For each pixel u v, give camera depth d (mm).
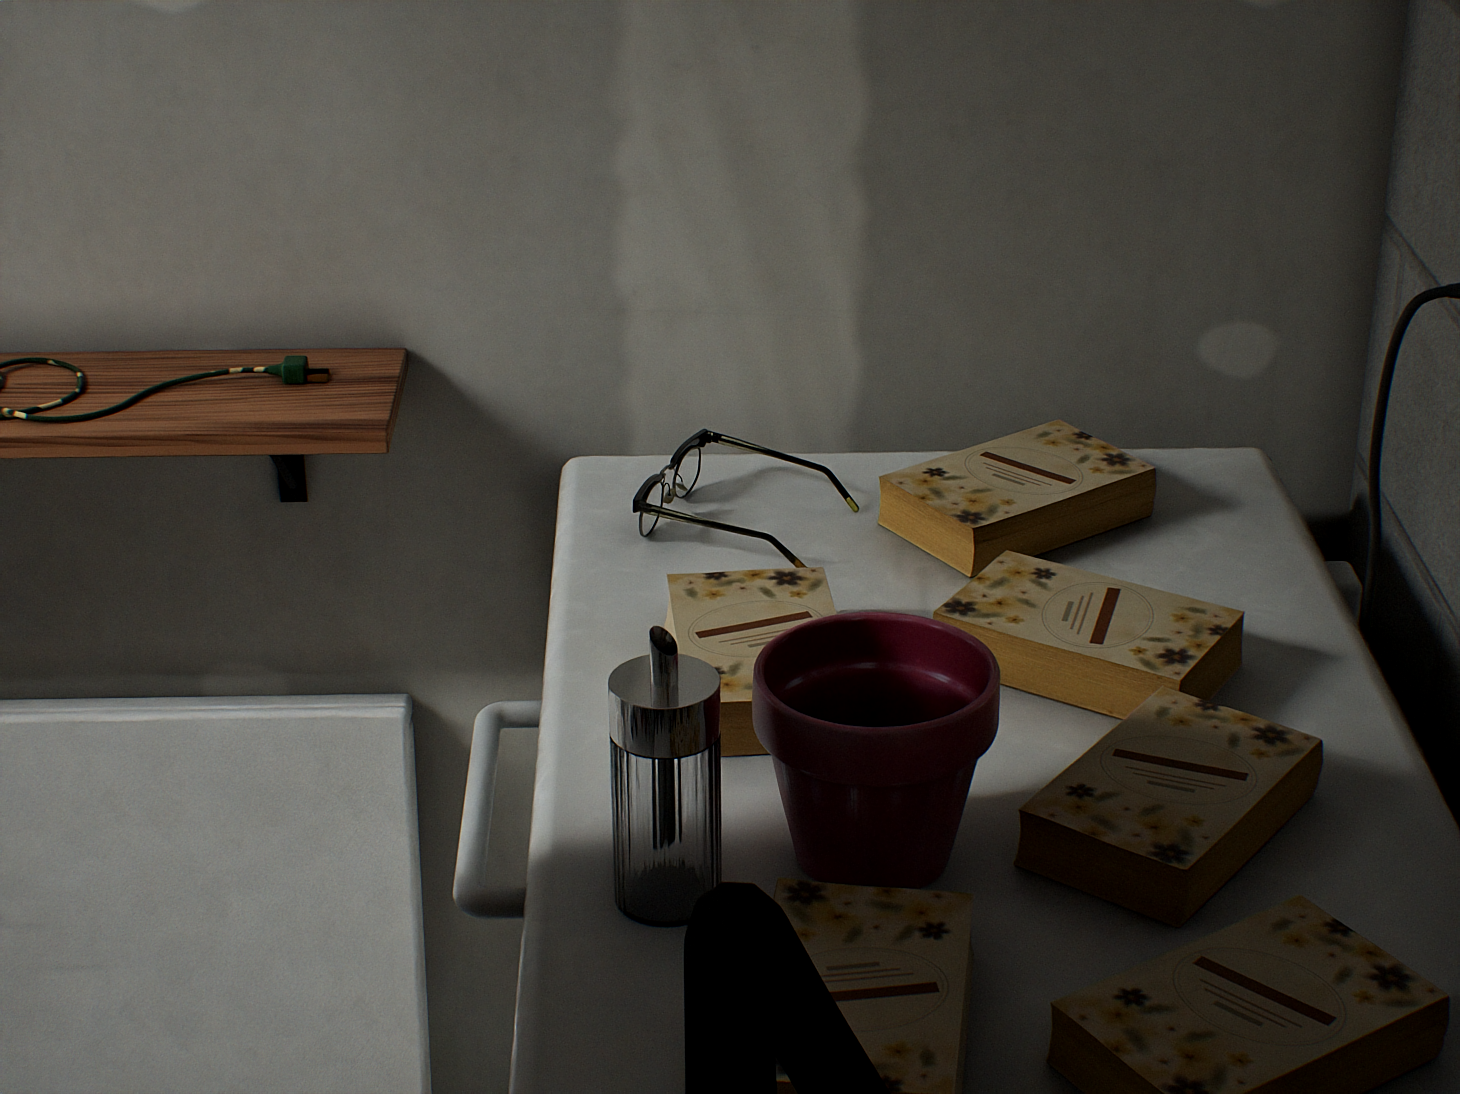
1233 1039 1282
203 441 1881
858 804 1418
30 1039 2216
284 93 1934
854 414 2065
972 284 2017
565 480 1978
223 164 1958
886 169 1973
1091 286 2020
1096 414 2070
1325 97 1955
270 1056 2227
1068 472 1880
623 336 2030
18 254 1987
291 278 2001
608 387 2049
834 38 1925
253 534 2101
